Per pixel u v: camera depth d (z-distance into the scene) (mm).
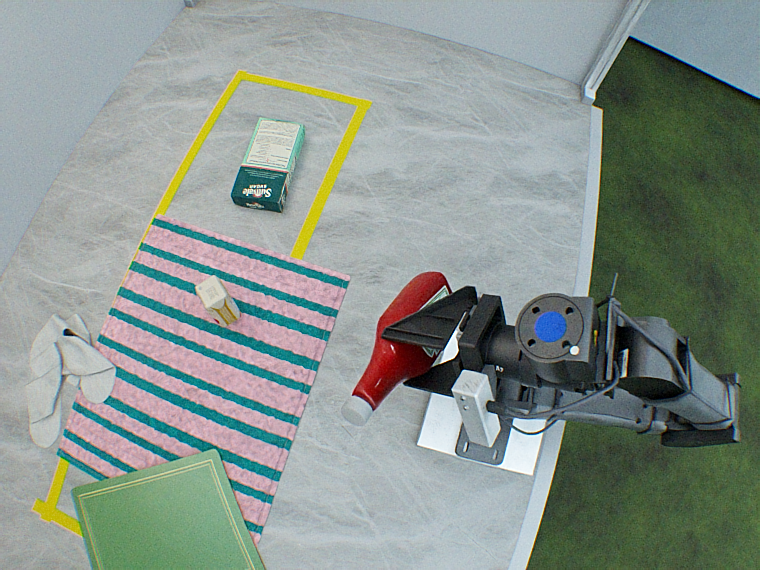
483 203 861
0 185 667
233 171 847
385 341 498
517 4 868
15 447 622
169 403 683
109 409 667
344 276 784
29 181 739
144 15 890
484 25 951
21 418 641
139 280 752
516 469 678
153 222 793
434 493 672
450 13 949
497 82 984
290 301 761
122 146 854
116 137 862
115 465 635
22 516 584
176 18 1011
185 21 1007
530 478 688
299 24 1012
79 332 685
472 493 675
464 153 900
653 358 367
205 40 979
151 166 840
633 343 385
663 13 1973
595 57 919
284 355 729
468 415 424
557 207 873
